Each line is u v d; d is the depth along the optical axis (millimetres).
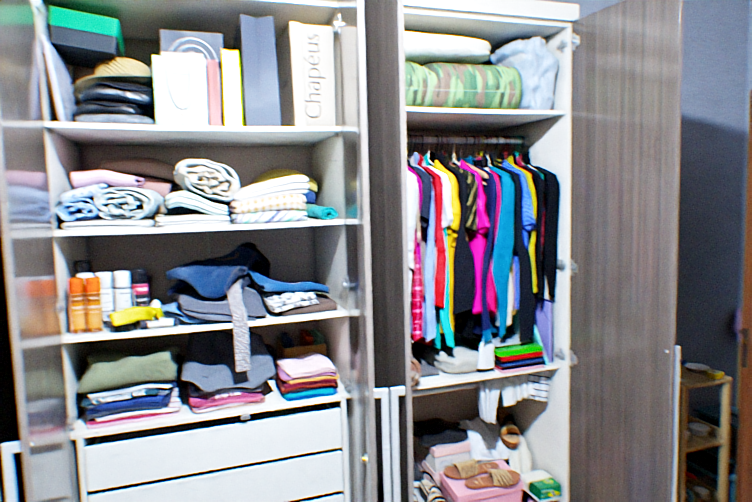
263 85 1793
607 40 1930
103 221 1661
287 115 1977
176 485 1785
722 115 3118
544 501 2259
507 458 2437
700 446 2586
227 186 1830
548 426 2361
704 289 3181
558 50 2161
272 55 1792
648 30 1780
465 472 2249
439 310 2153
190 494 1802
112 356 1788
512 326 2390
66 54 1779
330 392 1949
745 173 3195
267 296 1956
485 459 2417
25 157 1320
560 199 2200
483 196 2068
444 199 2007
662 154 1762
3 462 1197
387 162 1516
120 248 2147
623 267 1929
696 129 3065
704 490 2733
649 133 1800
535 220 2171
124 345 2181
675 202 1732
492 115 2087
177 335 2242
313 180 2157
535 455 2466
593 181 2028
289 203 1828
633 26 1830
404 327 1470
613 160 1939
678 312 3131
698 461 2923
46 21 1679
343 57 1708
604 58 1947
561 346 2245
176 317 1911
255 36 1792
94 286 1679
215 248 2263
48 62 1585
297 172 2152
